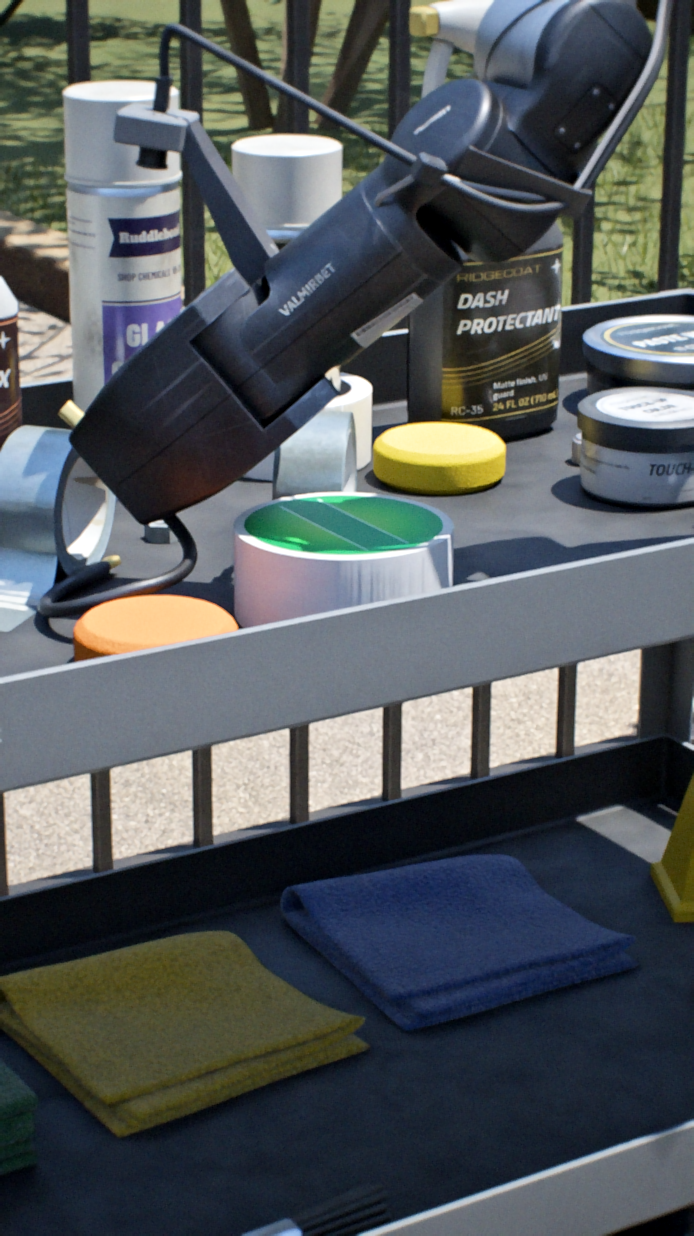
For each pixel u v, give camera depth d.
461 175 1.238
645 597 1.297
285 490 1.397
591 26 1.240
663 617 1.308
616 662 3.595
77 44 2.270
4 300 1.443
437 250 1.264
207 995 1.648
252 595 1.310
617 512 1.517
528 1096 1.555
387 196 1.253
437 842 1.875
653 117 7.360
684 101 2.643
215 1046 1.578
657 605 1.303
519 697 3.468
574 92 1.246
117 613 1.271
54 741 1.138
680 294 1.846
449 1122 1.526
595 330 1.745
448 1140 1.507
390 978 1.664
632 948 1.739
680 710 1.951
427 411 1.640
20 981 1.630
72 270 1.505
